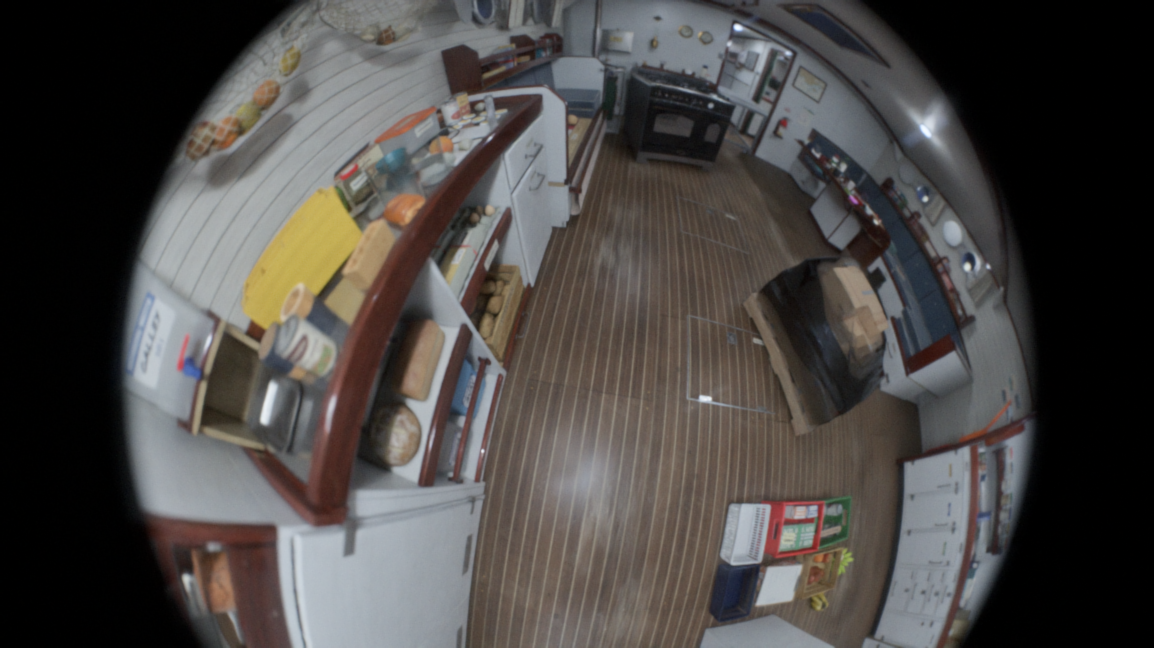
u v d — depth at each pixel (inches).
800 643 19.47
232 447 7.55
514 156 27.99
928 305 40.41
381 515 16.24
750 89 80.39
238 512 3.87
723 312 56.93
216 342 5.08
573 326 54.35
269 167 7.24
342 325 14.22
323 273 14.28
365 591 11.44
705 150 71.24
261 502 6.29
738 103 70.28
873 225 42.72
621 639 34.04
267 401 11.33
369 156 19.33
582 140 58.61
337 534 10.14
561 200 56.17
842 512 36.52
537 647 33.11
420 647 16.76
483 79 28.16
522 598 36.85
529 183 36.59
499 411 48.25
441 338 28.44
